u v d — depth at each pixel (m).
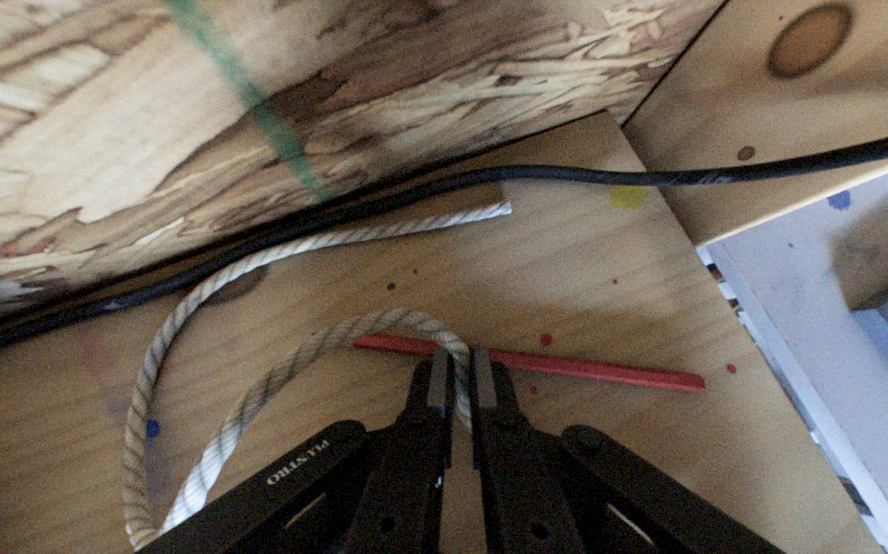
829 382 0.259
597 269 0.154
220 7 0.071
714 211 0.169
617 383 0.141
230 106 0.093
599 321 0.148
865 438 0.249
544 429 0.136
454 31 0.098
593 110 0.175
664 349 0.145
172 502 0.128
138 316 0.145
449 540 0.126
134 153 0.095
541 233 0.158
